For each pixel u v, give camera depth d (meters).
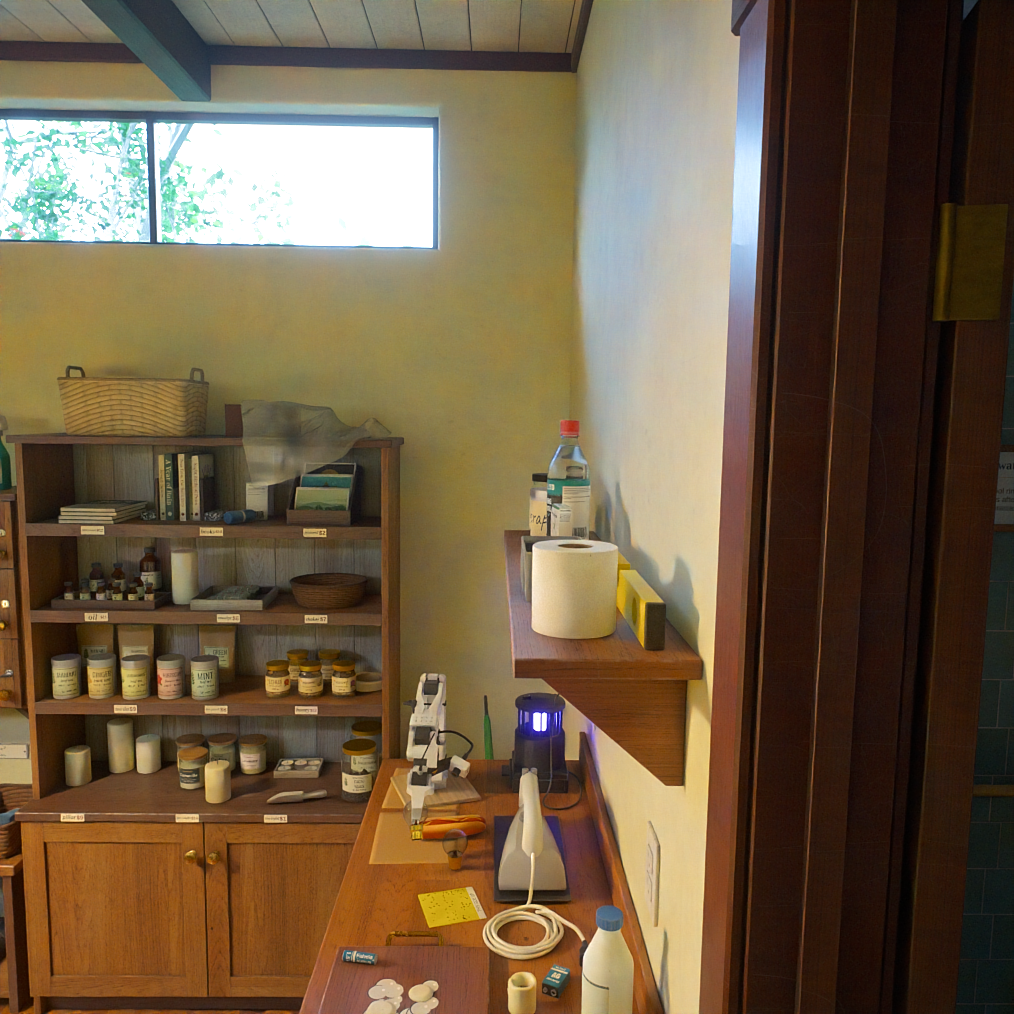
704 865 0.878
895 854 0.729
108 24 1.964
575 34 2.304
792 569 0.694
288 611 2.362
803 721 0.708
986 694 1.698
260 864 2.348
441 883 1.476
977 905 1.750
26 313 2.506
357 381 2.544
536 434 2.571
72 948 2.367
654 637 0.919
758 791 0.715
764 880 0.724
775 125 0.658
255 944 2.375
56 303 2.504
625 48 1.501
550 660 0.884
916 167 0.659
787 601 0.697
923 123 0.655
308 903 2.364
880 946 0.733
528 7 2.168
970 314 0.669
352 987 1.184
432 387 2.550
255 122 2.551
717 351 0.851
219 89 2.443
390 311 2.523
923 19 0.646
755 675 0.711
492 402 2.558
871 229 0.653
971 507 0.688
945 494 0.691
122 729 2.552
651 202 1.228
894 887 0.732
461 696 2.661
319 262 2.503
